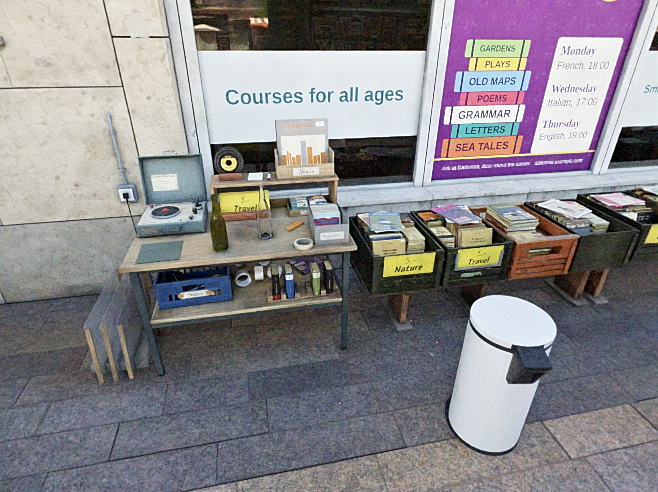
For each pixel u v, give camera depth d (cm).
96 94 240.5
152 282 293.4
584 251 251.1
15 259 276.7
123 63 235.9
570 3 298.4
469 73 307.3
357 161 406.3
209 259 198.7
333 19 590.8
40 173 254.5
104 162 259.4
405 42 627.1
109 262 292.1
